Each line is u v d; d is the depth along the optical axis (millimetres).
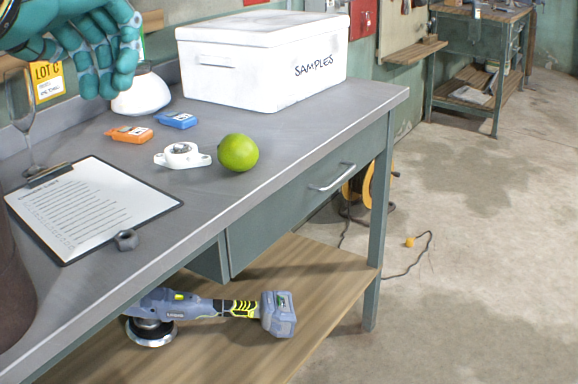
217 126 1045
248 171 852
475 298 1857
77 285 579
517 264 2037
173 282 1517
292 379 1536
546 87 4650
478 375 1509
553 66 5410
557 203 2504
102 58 358
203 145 956
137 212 727
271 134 998
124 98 1083
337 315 1388
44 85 956
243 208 778
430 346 1646
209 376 1186
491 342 1640
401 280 1975
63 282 583
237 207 764
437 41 3050
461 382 1490
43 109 1008
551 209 2447
